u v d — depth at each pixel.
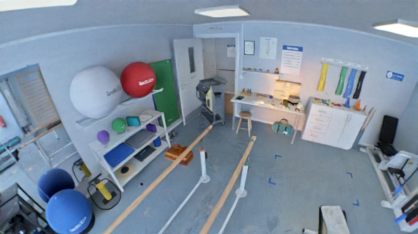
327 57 2.397
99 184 1.760
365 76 2.128
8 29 0.557
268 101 3.056
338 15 1.248
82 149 1.816
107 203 1.893
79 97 1.285
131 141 2.418
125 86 1.909
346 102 2.420
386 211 1.320
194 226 1.679
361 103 2.373
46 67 1.195
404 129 1.808
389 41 1.605
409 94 1.707
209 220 0.985
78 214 1.299
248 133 3.408
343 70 2.269
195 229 1.643
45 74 1.204
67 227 1.155
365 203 1.541
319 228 1.132
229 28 3.090
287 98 3.058
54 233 1.231
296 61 2.755
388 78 1.869
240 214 1.796
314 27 2.265
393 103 1.967
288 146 2.920
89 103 1.345
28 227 0.962
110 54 1.918
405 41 1.401
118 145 2.324
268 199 1.950
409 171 1.493
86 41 1.543
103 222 1.619
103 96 1.418
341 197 1.742
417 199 0.973
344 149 2.636
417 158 1.244
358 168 2.136
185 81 3.440
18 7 0.363
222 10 1.612
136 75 1.867
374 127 2.375
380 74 1.938
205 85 3.373
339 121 2.447
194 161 2.722
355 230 1.274
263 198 1.975
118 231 1.543
